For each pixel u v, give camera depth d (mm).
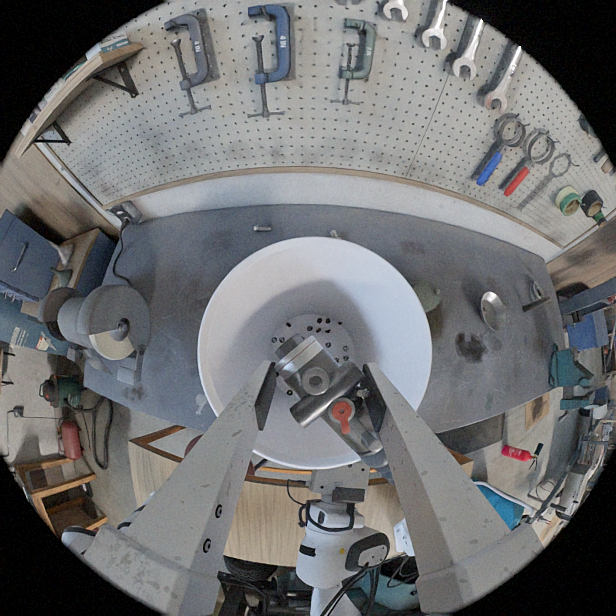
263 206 598
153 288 511
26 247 275
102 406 1131
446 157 340
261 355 412
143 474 365
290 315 462
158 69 130
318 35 126
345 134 344
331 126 327
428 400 420
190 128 298
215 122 299
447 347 460
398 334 265
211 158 397
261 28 106
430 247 556
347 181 509
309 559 155
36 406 619
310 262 283
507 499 499
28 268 308
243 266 234
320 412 68
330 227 569
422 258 542
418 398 186
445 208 539
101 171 318
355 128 325
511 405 392
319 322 468
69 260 493
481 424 1118
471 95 161
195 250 548
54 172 214
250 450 54
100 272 603
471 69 99
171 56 114
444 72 141
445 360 449
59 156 175
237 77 203
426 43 90
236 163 424
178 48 97
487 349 454
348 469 283
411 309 226
